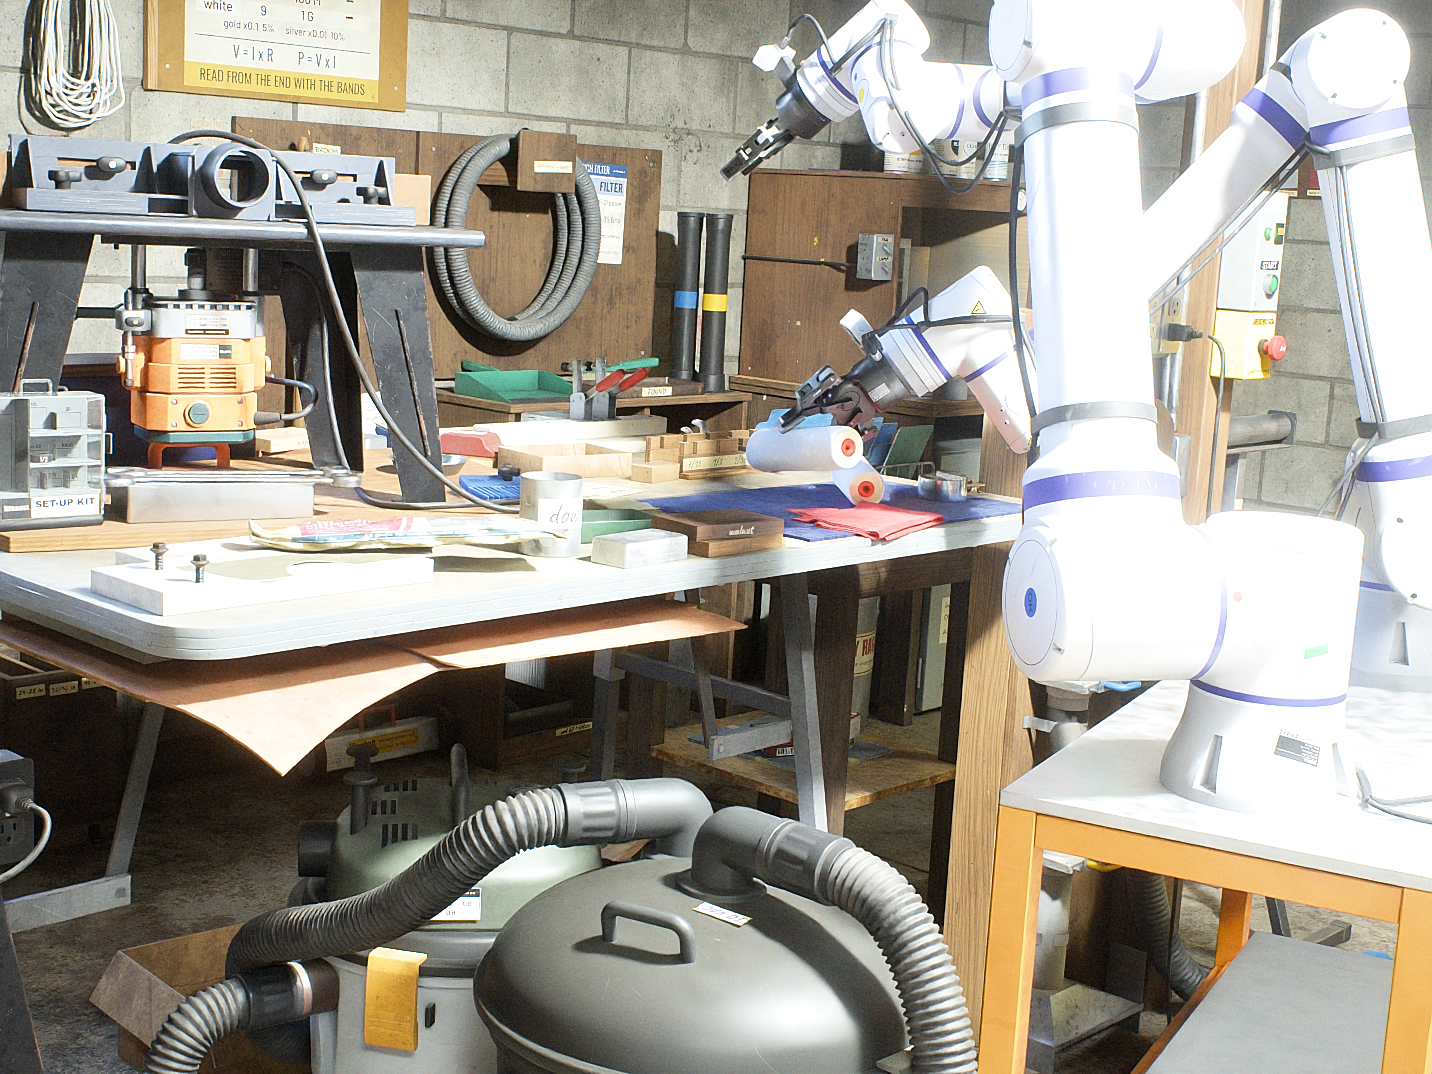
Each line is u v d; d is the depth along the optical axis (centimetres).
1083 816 196.2
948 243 568.1
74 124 381.3
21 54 383.1
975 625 311.7
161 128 407.5
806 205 524.7
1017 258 552.1
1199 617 191.7
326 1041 242.4
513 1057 195.8
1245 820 194.5
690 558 234.3
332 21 432.5
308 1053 257.6
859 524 258.5
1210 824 192.6
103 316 242.7
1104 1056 318.3
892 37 259.0
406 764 456.9
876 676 526.0
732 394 491.9
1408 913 182.1
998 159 538.1
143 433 240.6
